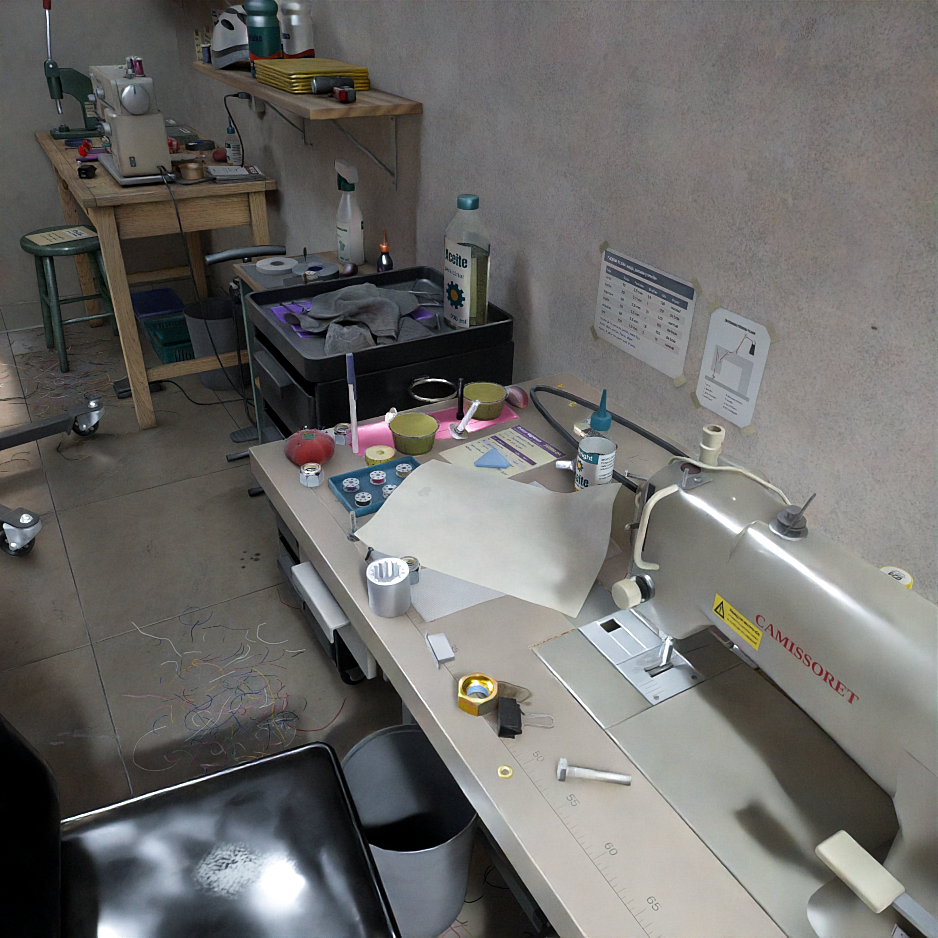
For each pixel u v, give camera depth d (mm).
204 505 2343
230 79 1919
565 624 852
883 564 979
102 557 2130
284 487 1058
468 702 739
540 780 689
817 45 887
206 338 2837
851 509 999
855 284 919
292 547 1726
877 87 841
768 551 598
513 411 1253
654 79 1102
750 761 711
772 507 634
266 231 2595
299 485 1063
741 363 1091
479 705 735
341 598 914
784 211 976
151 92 2298
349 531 961
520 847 640
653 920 590
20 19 2908
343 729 1676
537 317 1489
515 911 1364
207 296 3602
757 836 649
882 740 529
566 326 1418
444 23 1512
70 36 3005
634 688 779
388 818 1427
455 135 1577
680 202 1116
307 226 2424
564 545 966
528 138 1378
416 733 1344
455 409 1252
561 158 1315
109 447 2602
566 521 1004
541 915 1234
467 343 1438
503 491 1061
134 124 2314
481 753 710
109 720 1680
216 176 2442
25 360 3136
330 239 2288
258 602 1998
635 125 1154
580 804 670
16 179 3133
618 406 1277
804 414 1025
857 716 543
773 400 1062
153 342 3169
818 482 1032
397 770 1380
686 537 661
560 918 607
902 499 935
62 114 3108
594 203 1272
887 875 529
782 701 770
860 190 886
